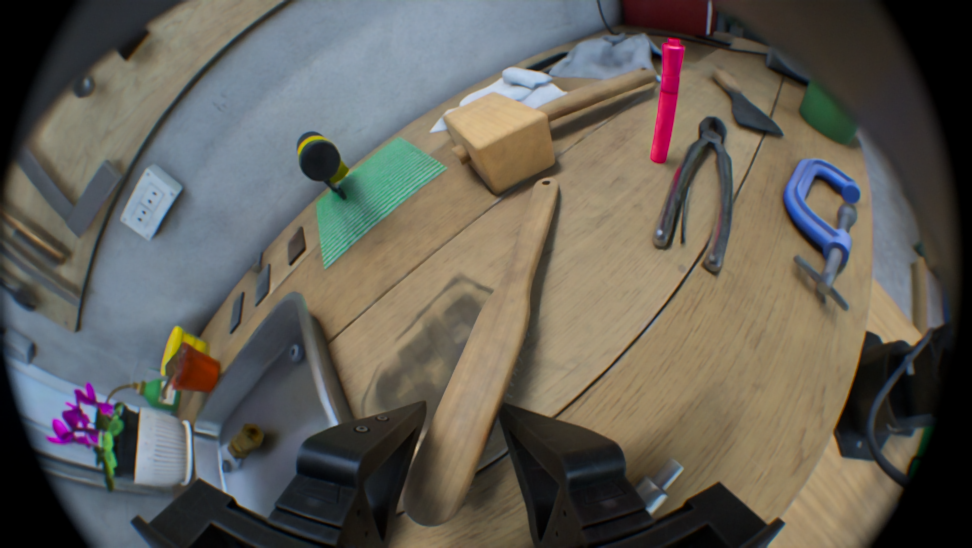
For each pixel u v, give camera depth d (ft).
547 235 0.663
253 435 0.580
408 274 0.769
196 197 0.887
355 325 0.725
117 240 0.567
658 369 0.403
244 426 0.550
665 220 0.512
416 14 1.021
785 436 0.205
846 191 0.276
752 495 0.181
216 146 0.839
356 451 0.169
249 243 1.268
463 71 1.431
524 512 0.340
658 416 0.357
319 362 0.544
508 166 0.729
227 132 0.843
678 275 0.480
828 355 0.215
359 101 1.214
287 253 1.173
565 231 0.650
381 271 0.809
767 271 0.380
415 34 1.108
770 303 0.348
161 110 0.492
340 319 0.762
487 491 0.384
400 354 0.621
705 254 0.474
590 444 0.191
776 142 0.511
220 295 1.275
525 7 1.269
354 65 1.058
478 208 0.806
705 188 0.555
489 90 1.349
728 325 0.378
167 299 0.969
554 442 0.209
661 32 1.377
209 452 0.568
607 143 0.778
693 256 0.484
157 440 0.474
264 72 0.793
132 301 0.749
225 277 1.249
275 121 0.991
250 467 0.538
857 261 0.228
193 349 0.799
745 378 0.311
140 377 0.903
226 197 1.023
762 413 0.258
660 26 1.405
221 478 0.521
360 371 0.631
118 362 0.704
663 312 0.457
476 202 0.825
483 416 0.340
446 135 1.181
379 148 1.422
